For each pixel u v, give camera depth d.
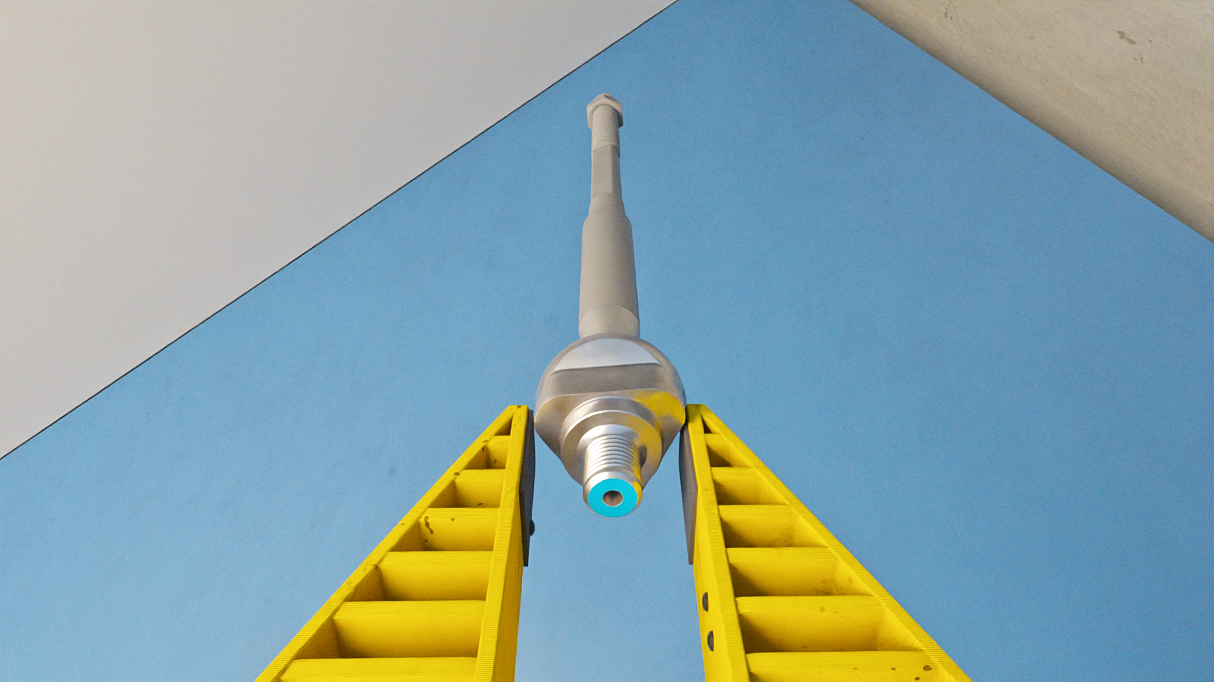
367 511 0.816
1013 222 0.920
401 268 0.938
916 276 0.897
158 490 0.838
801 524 0.173
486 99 0.987
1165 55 0.946
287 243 0.929
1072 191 0.933
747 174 0.968
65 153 0.706
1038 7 1.029
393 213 0.972
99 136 0.716
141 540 0.816
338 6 0.784
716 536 0.168
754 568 0.164
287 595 0.785
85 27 0.654
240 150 0.814
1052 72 1.068
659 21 1.083
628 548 0.787
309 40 0.787
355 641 0.153
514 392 0.863
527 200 0.969
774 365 0.861
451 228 0.958
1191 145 0.987
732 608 0.152
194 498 0.832
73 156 0.712
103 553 0.813
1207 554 0.755
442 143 0.986
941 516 0.783
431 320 0.906
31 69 0.648
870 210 0.937
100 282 0.807
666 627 0.754
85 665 0.767
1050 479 0.793
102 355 0.863
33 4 0.621
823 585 0.167
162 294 0.863
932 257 0.906
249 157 0.826
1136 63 0.977
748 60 1.045
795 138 0.987
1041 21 1.037
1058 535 0.770
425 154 0.979
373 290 0.927
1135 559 0.757
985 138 0.972
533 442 0.208
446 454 0.838
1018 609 0.744
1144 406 0.819
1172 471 0.790
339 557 0.798
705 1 1.094
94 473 0.850
